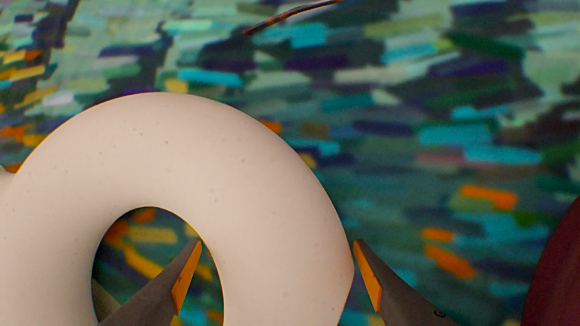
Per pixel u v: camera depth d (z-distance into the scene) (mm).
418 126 173
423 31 180
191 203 133
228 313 128
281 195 126
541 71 163
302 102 188
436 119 171
